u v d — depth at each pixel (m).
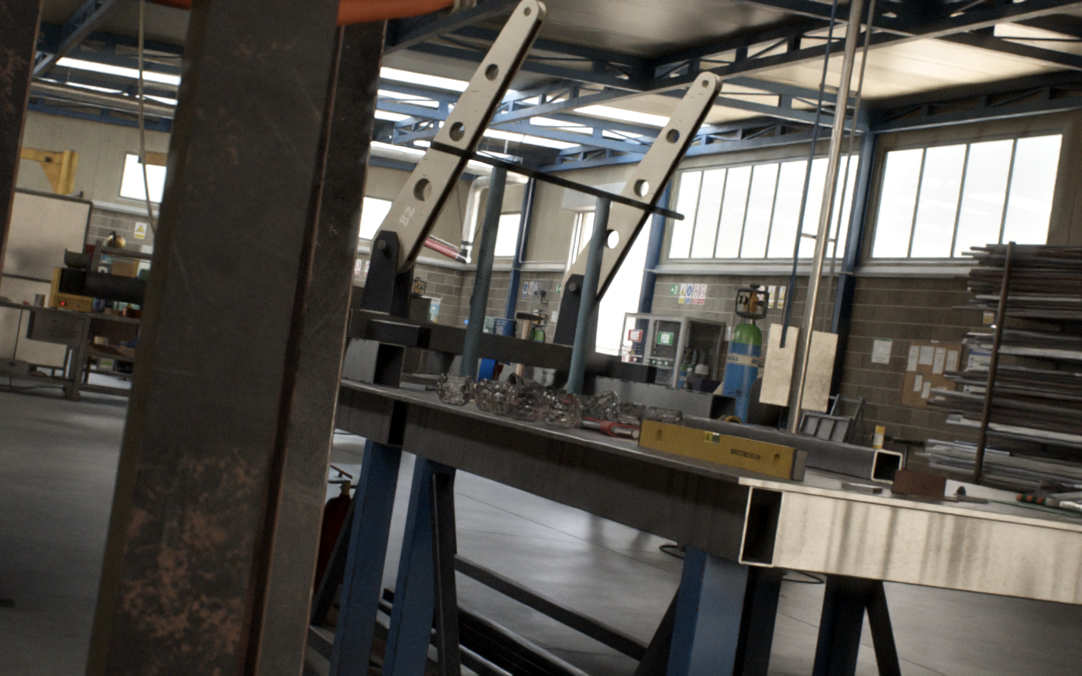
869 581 4.925
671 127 6.560
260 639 1.617
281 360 0.789
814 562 3.083
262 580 1.636
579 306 6.668
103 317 20.312
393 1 0.908
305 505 1.637
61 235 22.864
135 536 0.773
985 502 3.486
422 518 4.643
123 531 0.779
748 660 5.456
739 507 3.065
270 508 1.649
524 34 5.686
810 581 11.686
